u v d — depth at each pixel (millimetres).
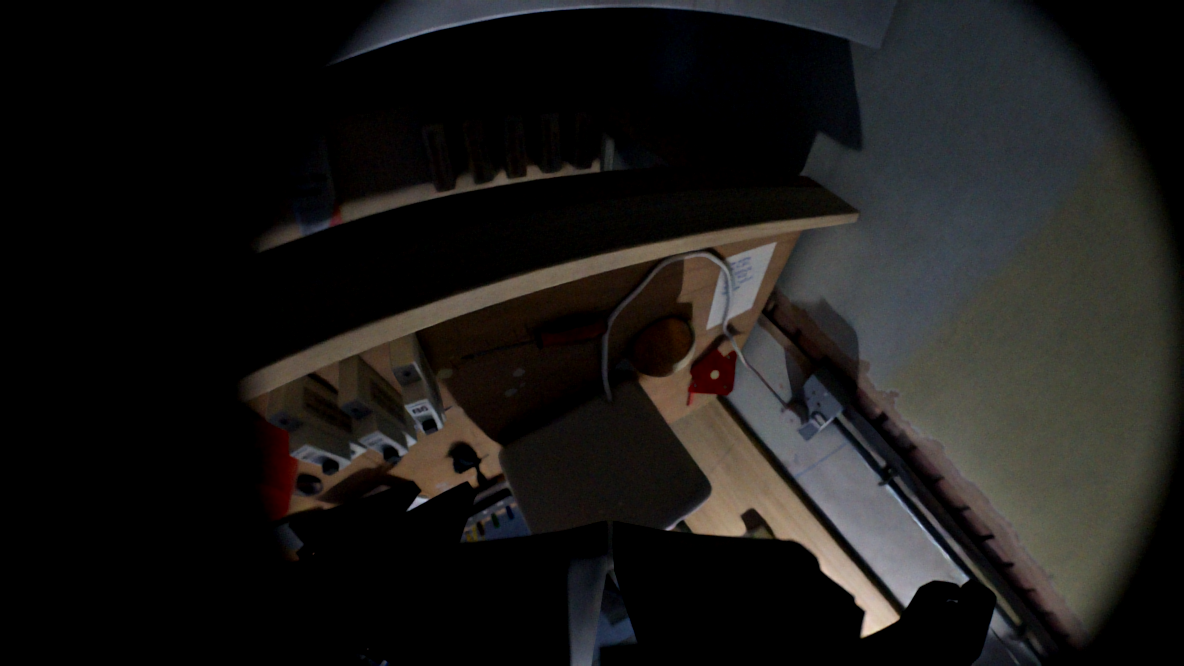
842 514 669
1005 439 348
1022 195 252
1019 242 273
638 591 70
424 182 545
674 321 416
